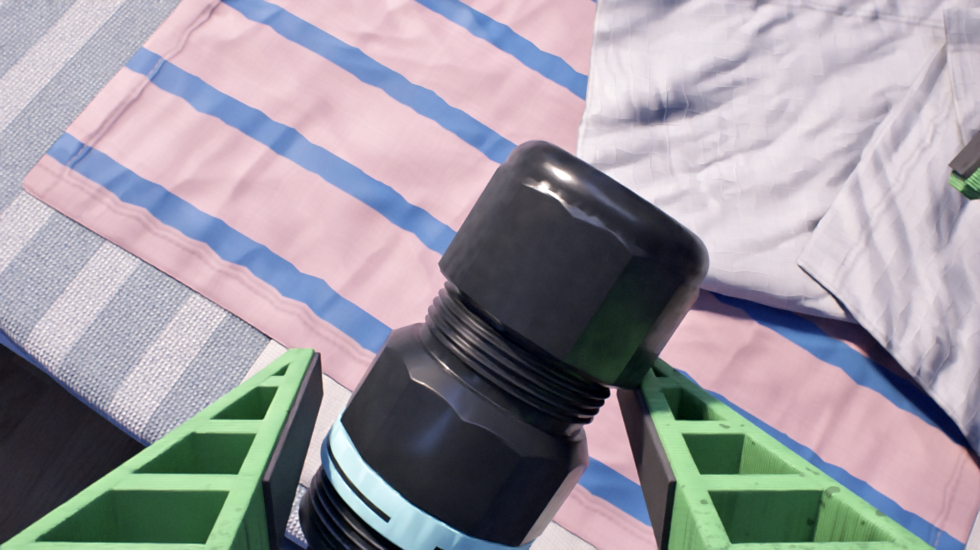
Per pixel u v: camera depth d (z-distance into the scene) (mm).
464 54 315
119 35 300
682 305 124
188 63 300
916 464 289
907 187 317
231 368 268
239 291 276
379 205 291
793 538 108
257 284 277
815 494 105
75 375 262
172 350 268
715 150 313
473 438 118
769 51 331
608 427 278
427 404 120
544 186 117
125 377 263
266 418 120
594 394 125
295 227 285
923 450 291
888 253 304
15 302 265
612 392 282
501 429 119
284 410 122
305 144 295
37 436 1093
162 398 262
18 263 269
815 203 311
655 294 118
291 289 278
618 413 280
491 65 316
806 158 317
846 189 313
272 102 299
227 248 280
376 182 294
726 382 289
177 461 114
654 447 116
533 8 326
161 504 104
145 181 283
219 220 283
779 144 318
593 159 304
